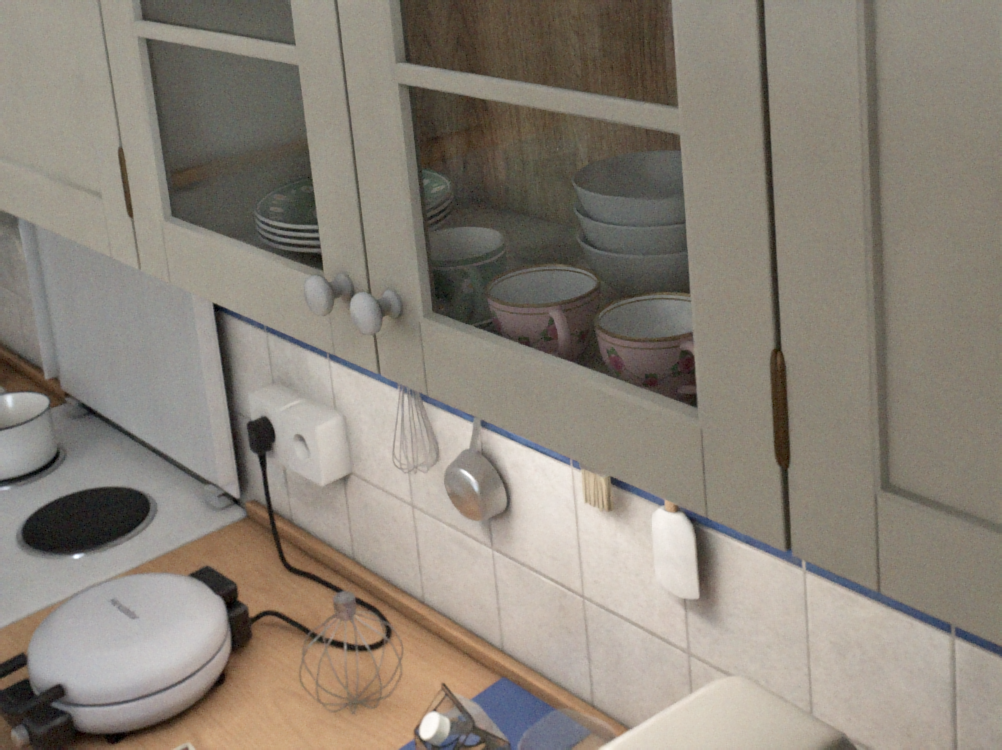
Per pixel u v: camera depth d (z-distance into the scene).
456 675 1.674
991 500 0.728
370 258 1.101
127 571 1.958
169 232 1.354
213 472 2.116
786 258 0.786
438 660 1.705
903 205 0.730
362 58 1.051
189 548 2.003
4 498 2.192
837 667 1.281
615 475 0.936
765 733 1.047
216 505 2.103
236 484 2.071
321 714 1.625
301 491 1.970
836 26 0.728
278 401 1.894
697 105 0.811
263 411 1.906
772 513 0.836
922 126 0.711
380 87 1.042
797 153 0.765
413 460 1.655
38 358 2.626
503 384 1.007
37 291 2.458
